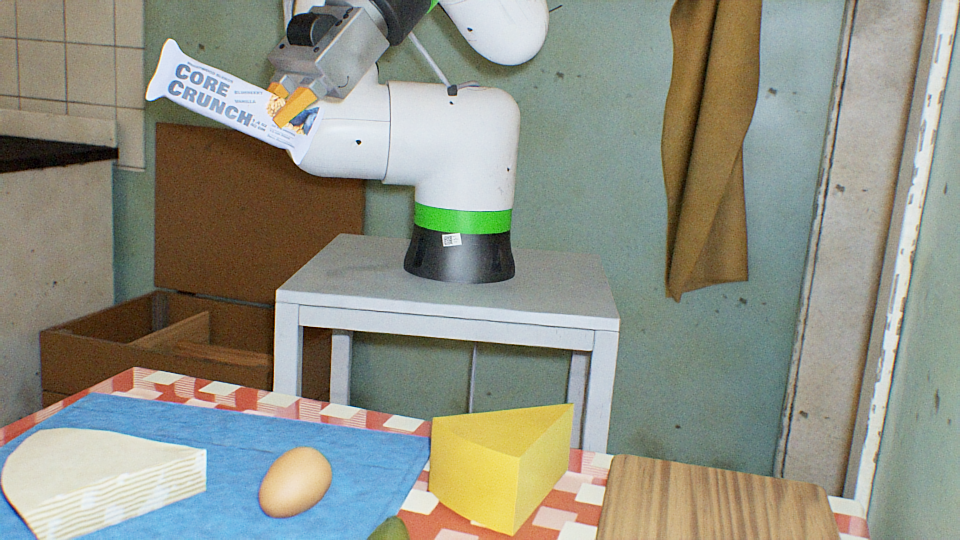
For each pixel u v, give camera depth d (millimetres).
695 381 2073
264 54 2219
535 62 2036
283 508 634
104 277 2382
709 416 2079
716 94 1814
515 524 660
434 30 2087
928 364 683
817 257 1754
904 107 1661
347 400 1519
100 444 666
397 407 2303
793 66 1886
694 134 1915
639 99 1987
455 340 2222
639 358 2099
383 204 2206
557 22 2005
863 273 1736
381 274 1230
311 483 642
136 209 2410
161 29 2286
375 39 912
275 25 2196
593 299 1181
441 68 2100
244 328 2330
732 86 1798
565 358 2151
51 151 2180
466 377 2233
